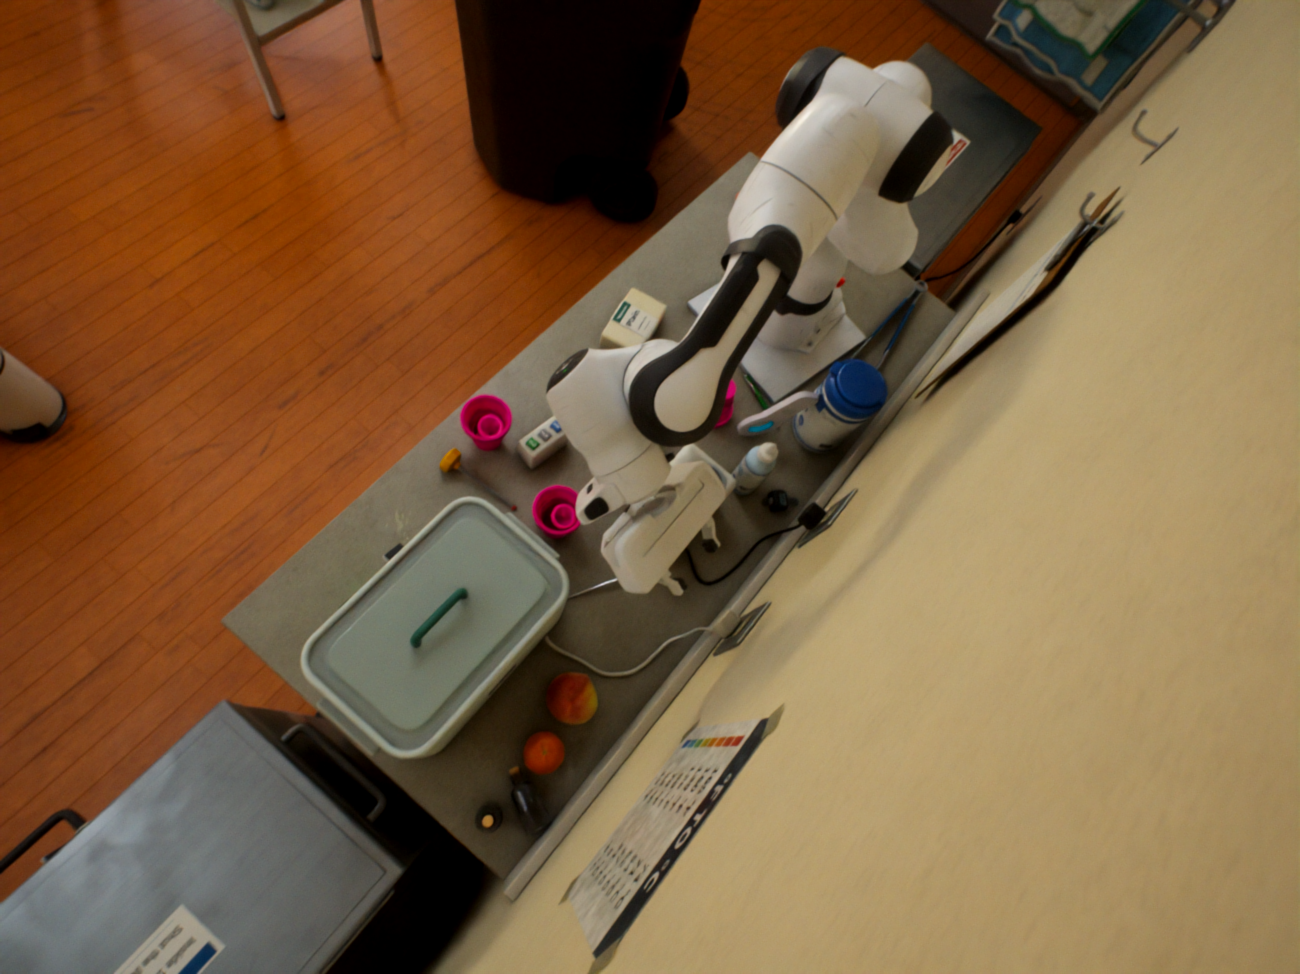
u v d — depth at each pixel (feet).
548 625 3.574
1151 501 1.038
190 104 8.032
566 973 1.772
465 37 6.971
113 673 6.093
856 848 1.029
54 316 6.985
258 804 3.625
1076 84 6.509
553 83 6.807
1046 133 10.515
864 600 1.974
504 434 3.982
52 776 5.785
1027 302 3.015
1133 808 0.660
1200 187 2.148
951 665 1.206
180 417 6.892
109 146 7.681
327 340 7.422
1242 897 0.523
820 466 4.616
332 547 3.900
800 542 3.814
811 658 2.001
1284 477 0.826
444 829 5.667
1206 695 0.685
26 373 6.239
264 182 7.885
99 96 7.853
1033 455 1.642
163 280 7.307
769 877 1.201
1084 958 0.592
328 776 4.072
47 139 7.576
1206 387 1.155
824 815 1.198
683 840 1.743
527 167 7.949
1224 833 0.569
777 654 2.404
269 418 7.048
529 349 4.507
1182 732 0.677
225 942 3.419
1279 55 2.618
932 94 6.271
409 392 7.403
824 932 0.940
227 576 6.508
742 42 9.970
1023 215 7.676
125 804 3.529
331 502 6.896
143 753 5.945
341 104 8.406
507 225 8.280
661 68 6.556
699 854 1.586
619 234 8.525
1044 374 2.091
